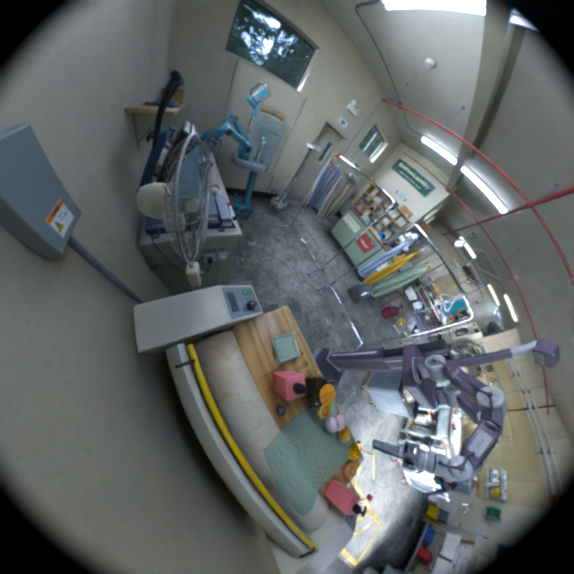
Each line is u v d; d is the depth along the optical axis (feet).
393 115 5.244
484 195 3.690
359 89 3.781
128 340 0.958
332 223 12.923
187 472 0.634
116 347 0.746
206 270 3.257
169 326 1.060
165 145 1.092
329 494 0.720
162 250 1.983
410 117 4.239
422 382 1.466
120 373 0.670
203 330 1.203
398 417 4.777
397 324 9.328
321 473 0.936
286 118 4.857
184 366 0.973
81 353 0.384
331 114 5.097
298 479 0.790
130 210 1.385
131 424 0.497
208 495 0.570
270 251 6.844
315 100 4.235
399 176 9.299
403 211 9.363
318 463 1.016
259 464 0.811
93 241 0.669
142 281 1.654
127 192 1.250
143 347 0.853
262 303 5.205
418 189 8.360
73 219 0.375
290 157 7.191
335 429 1.199
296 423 1.272
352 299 7.941
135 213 1.559
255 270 5.844
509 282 4.826
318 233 10.244
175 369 0.954
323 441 1.221
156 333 0.969
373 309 8.558
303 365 1.751
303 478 0.823
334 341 5.751
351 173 9.415
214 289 1.469
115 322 0.837
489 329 10.057
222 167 6.097
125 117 0.735
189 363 0.939
